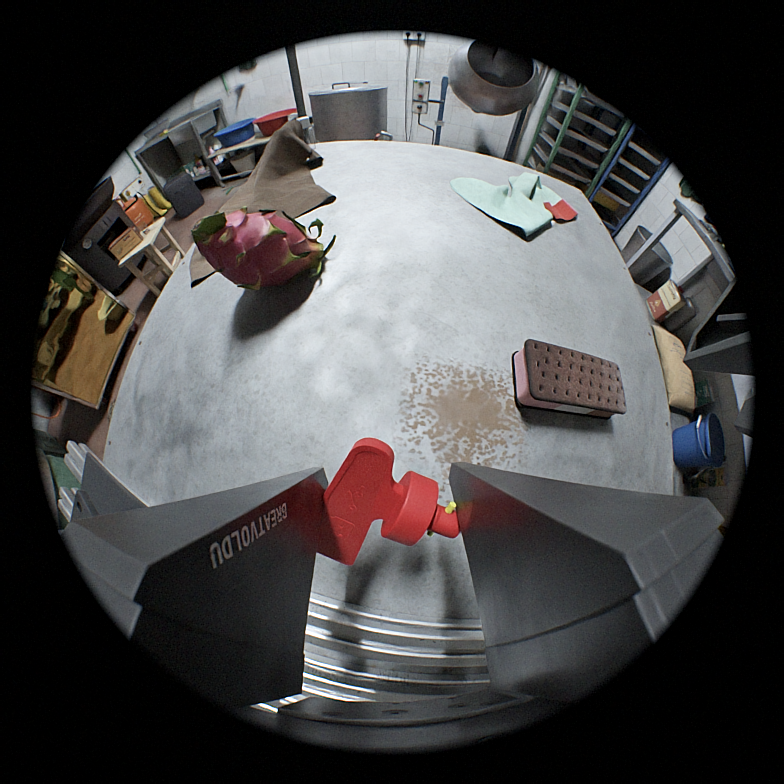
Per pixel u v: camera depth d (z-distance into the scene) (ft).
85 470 0.404
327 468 0.576
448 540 0.529
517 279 0.770
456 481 0.312
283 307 0.711
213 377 0.639
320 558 0.508
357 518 0.322
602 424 0.617
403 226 0.835
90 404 2.628
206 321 0.700
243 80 2.803
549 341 0.696
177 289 0.755
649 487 0.548
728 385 1.889
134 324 3.593
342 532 0.332
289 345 0.672
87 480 0.395
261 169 0.877
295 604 0.169
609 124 2.715
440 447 0.594
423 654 0.355
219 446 0.580
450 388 0.639
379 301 0.719
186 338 0.681
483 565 0.196
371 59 2.766
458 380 0.649
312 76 3.172
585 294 0.775
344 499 0.315
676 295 2.544
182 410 0.606
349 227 0.831
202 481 0.548
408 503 0.276
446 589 0.488
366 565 0.507
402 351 0.670
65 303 1.699
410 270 0.760
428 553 0.519
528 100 2.230
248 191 0.967
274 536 0.166
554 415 0.625
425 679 0.369
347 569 0.502
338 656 0.414
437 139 4.269
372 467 0.296
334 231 0.823
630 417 0.625
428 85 2.601
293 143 0.868
